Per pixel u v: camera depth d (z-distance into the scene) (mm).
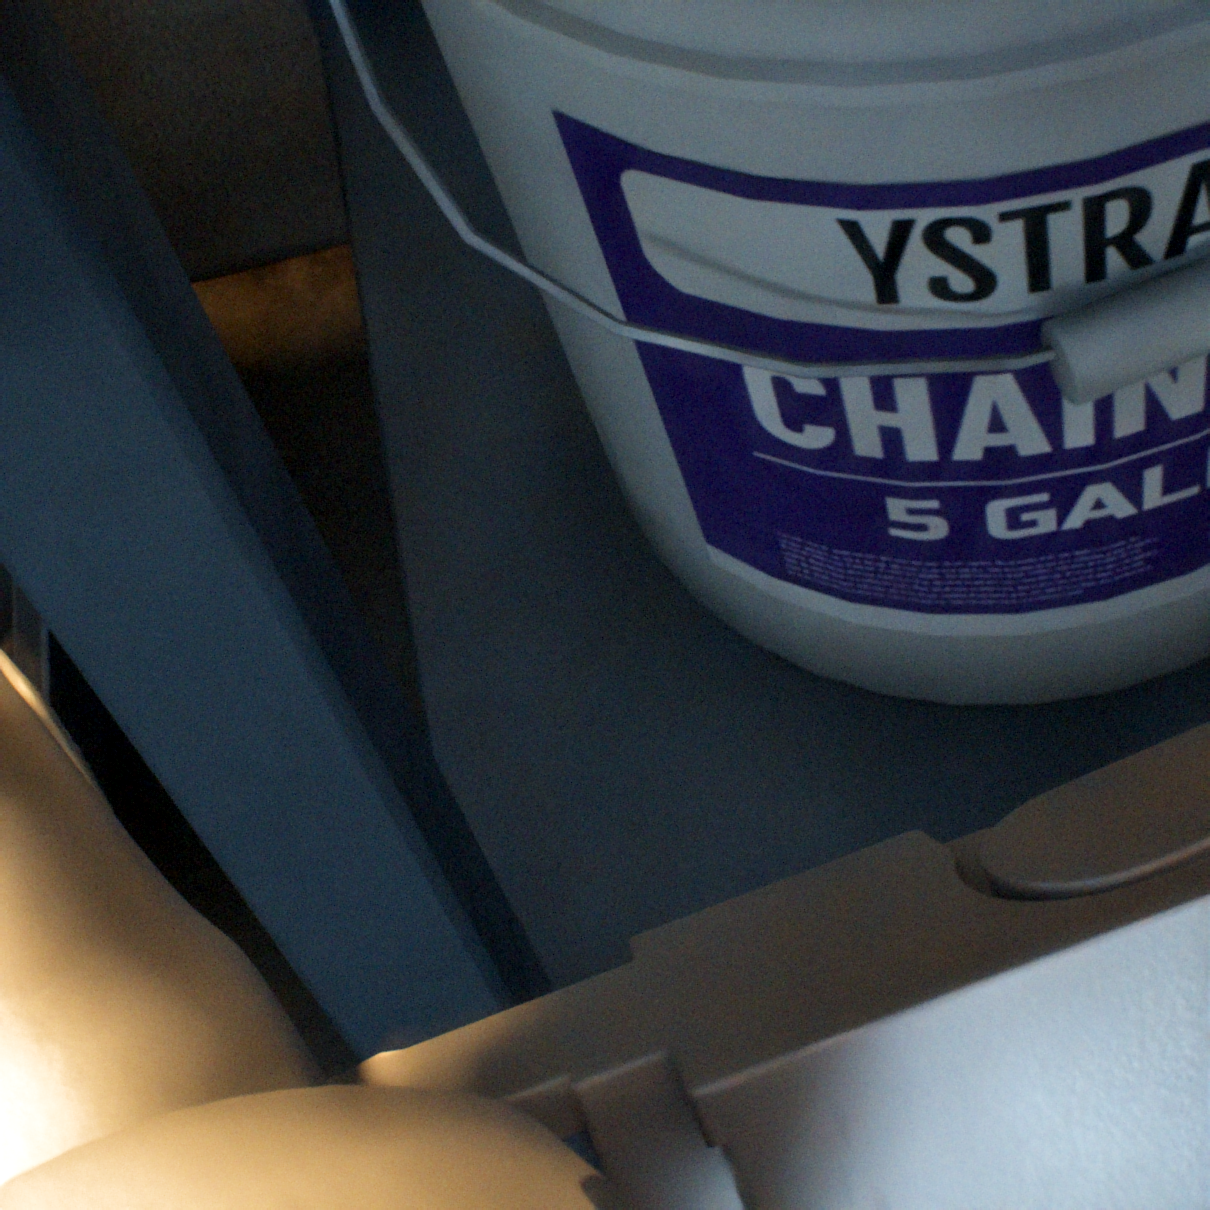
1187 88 542
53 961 128
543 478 860
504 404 879
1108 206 568
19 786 140
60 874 134
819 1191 132
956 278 588
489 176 935
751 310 619
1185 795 142
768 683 802
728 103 550
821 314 610
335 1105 107
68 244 355
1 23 337
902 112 539
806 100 534
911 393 632
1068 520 683
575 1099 137
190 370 402
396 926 541
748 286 610
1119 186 563
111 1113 118
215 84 1102
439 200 584
